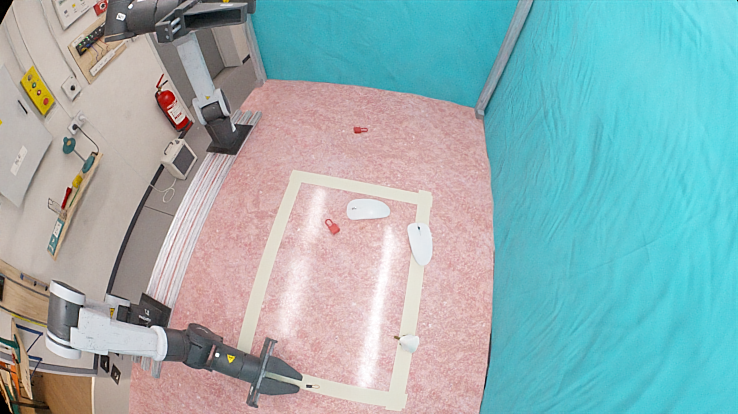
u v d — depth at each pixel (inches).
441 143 30.05
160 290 18.67
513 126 23.34
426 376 18.03
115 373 32.25
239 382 16.47
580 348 9.27
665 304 4.80
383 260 22.80
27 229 14.74
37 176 17.32
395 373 18.10
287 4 23.59
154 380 14.60
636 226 7.43
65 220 25.05
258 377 14.05
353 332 19.62
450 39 25.40
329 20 25.58
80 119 26.67
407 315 20.53
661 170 6.01
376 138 29.72
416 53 28.33
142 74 43.56
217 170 26.29
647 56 5.69
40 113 14.40
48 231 21.72
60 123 21.59
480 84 30.24
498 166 26.35
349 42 28.32
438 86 32.21
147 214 55.52
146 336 8.99
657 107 5.92
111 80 33.59
